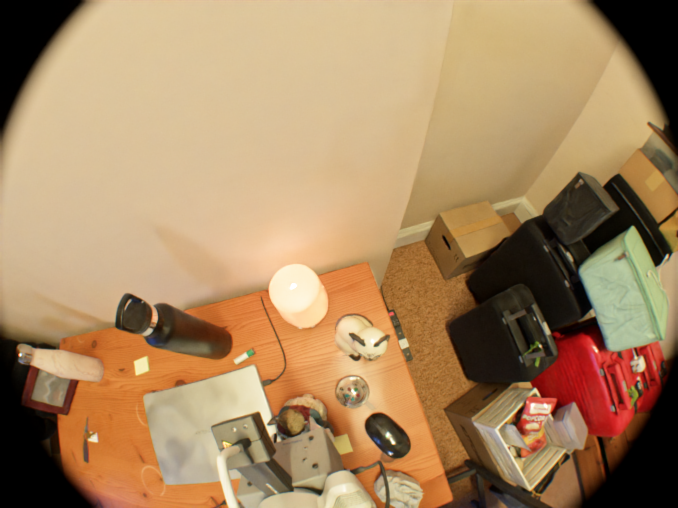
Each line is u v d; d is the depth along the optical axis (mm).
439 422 887
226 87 170
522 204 1403
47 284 258
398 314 1194
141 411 353
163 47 116
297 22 139
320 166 292
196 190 258
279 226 372
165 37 110
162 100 154
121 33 87
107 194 202
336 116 234
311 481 151
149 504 227
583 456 511
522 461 481
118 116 143
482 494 567
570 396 503
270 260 453
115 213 229
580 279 505
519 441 464
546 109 694
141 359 414
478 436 628
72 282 289
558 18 325
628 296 322
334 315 474
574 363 505
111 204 215
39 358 218
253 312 483
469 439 714
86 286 317
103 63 97
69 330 440
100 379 374
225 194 281
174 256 347
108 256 283
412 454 320
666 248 294
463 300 1204
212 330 378
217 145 219
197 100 169
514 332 609
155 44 110
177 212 274
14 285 205
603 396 361
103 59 95
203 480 276
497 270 922
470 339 871
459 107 648
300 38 152
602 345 422
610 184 484
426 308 1199
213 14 111
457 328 970
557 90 601
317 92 204
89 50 81
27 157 104
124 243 277
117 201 217
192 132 195
